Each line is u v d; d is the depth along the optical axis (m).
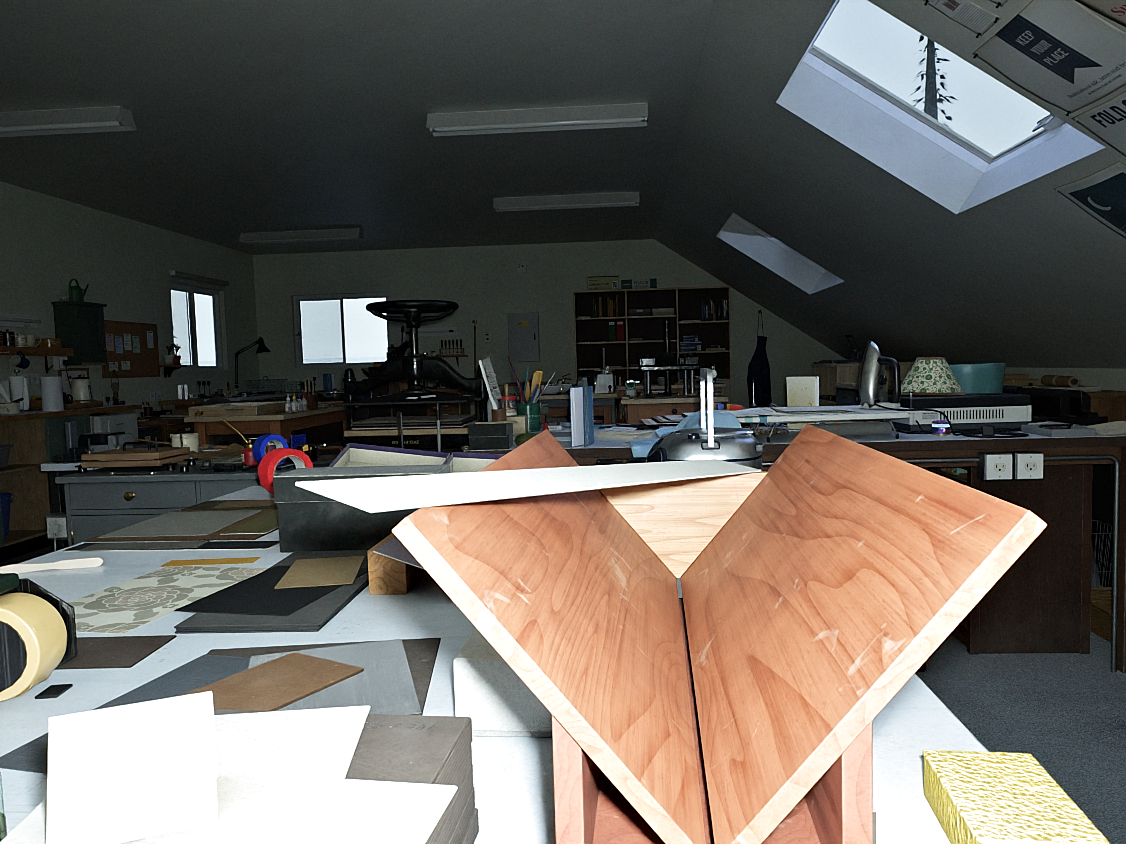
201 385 8.720
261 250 9.688
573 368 9.876
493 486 0.429
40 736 0.668
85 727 0.390
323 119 4.731
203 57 3.756
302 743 0.476
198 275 8.638
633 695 0.410
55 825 0.371
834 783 0.344
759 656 0.450
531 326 9.762
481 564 0.367
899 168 3.889
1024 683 2.769
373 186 6.491
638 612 0.546
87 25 3.380
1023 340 5.076
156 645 0.886
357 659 0.822
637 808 0.335
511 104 4.559
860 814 0.330
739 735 0.400
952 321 5.599
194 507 1.806
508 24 3.492
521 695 0.639
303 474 1.335
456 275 9.889
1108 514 3.833
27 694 0.764
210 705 0.411
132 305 7.540
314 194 6.720
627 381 5.512
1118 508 2.800
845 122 3.891
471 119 4.644
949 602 0.317
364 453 1.906
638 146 5.523
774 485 0.698
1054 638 3.023
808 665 0.387
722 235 7.501
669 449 1.627
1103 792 2.074
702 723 0.455
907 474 0.447
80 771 0.382
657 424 3.822
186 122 4.712
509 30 3.555
